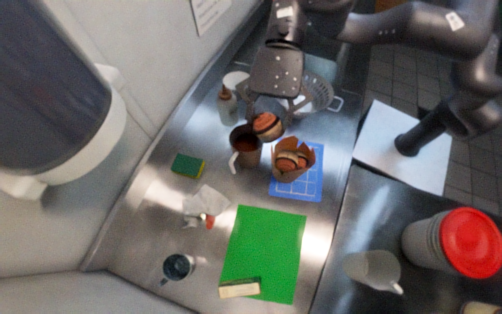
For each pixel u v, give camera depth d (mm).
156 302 549
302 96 875
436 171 827
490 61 353
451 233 483
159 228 675
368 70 2229
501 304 568
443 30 305
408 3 320
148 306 504
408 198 723
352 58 1016
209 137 813
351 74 967
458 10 308
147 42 503
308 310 582
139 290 584
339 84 1006
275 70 388
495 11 291
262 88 399
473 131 519
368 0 1290
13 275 355
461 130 591
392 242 661
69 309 346
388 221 690
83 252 536
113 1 369
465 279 606
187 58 701
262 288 606
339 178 753
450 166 1762
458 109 525
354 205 713
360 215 699
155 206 704
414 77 2218
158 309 510
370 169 864
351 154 792
